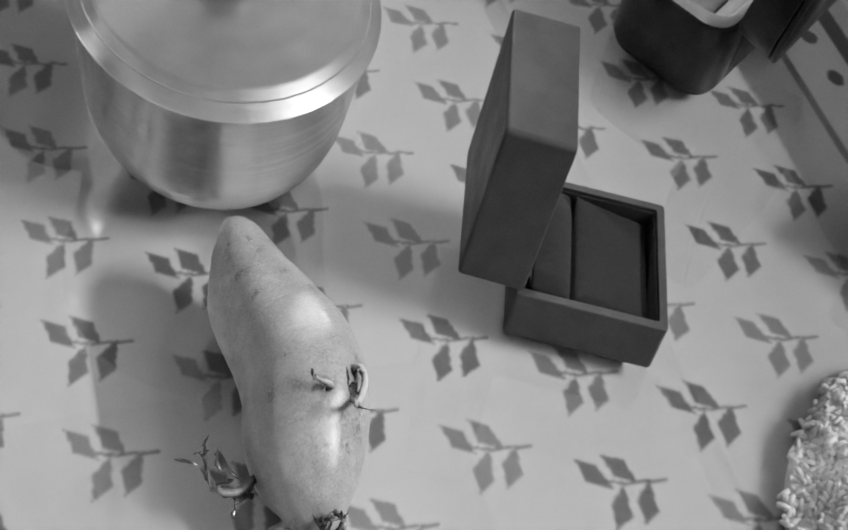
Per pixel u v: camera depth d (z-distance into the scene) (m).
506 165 0.512
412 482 0.536
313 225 0.603
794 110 0.681
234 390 0.550
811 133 0.673
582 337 0.565
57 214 0.589
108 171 0.606
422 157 0.633
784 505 0.538
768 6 0.612
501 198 0.523
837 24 0.722
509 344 0.579
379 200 0.616
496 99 0.537
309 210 0.607
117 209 0.595
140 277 0.576
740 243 0.627
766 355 0.592
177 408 0.542
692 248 0.622
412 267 0.596
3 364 0.544
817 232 0.637
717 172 0.651
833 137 0.674
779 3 0.607
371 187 0.619
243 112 0.517
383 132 0.639
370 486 0.533
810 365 0.592
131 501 0.517
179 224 0.594
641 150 0.653
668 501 0.545
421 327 0.579
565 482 0.544
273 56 0.526
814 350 0.597
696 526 0.540
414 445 0.545
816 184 0.654
